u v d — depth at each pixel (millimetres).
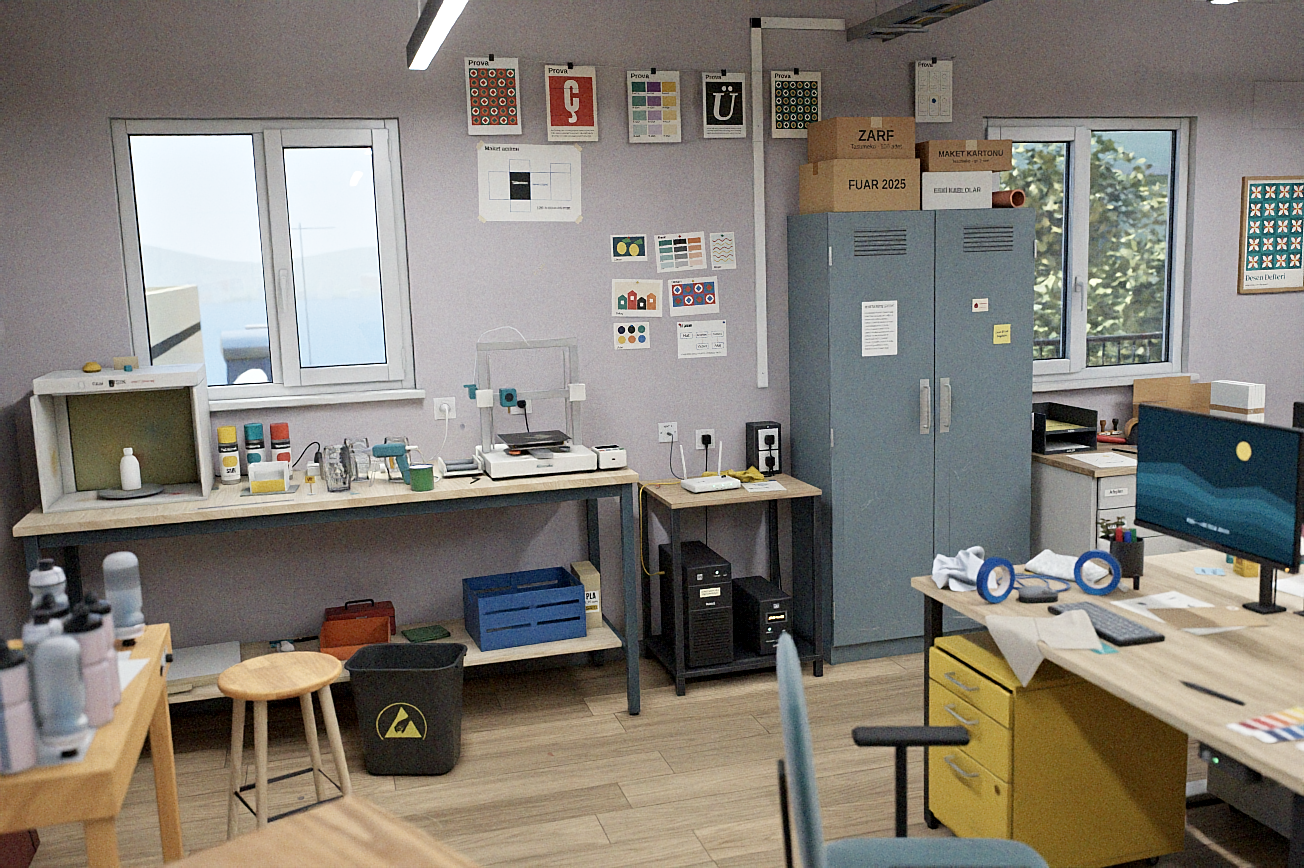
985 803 3078
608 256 4712
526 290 4640
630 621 4288
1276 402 5732
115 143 4203
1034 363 5352
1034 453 5019
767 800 3644
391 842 1589
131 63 4141
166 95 4187
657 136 4668
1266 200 5535
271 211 4359
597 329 4741
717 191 4800
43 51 4061
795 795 2012
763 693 4523
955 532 4849
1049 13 5102
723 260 4843
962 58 5018
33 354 4184
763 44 4767
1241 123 5452
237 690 3040
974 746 3110
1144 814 3103
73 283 4188
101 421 4134
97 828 2125
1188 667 2587
